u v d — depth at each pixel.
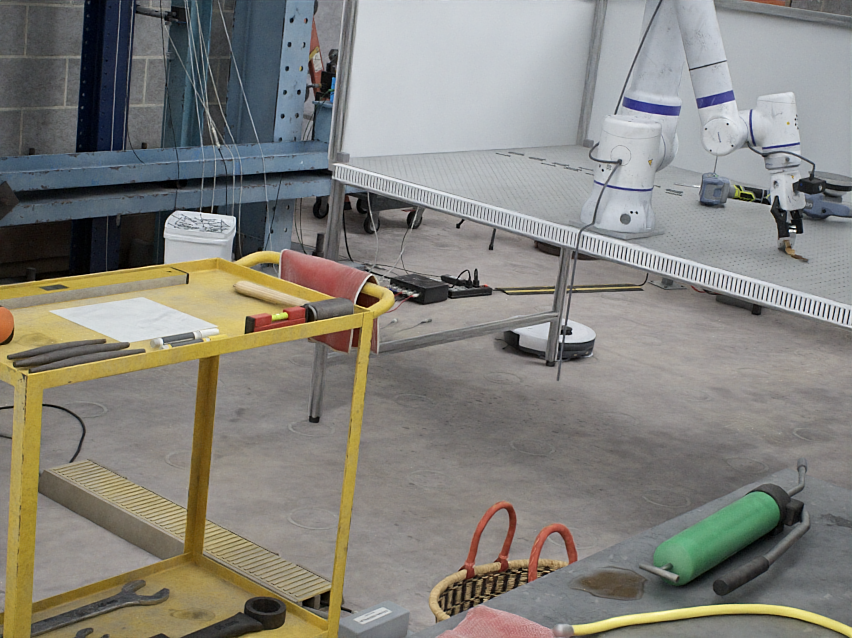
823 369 6.088
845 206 4.490
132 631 2.880
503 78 5.059
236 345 2.522
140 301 2.740
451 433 4.800
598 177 3.924
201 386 3.093
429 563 3.823
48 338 2.463
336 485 4.258
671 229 4.090
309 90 8.734
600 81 5.401
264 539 3.844
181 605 3.008
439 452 4.618
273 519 3.974
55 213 5.207
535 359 5.731
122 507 3.788
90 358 2.333
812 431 5.268
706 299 7.045
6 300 2.582
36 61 5.766
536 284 6.927
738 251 3.904
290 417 4.765
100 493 3.852
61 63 5.857
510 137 5.172
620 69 5.338
